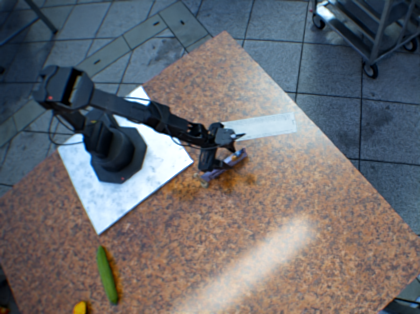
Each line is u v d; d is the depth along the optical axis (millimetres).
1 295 1496
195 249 924
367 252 922
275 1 2199
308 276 899
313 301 876
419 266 906
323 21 2007
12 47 2137
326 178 999
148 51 2059
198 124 856
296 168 1010
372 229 944
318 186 990
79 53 2077
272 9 2171
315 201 974
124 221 951
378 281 893
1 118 1904
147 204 970
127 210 949
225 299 877
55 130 1867
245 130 1055
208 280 894
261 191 985
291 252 923
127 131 1032
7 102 1950
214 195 981
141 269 902
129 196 964
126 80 1980
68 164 1002
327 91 1934
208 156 879
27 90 1979
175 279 894
